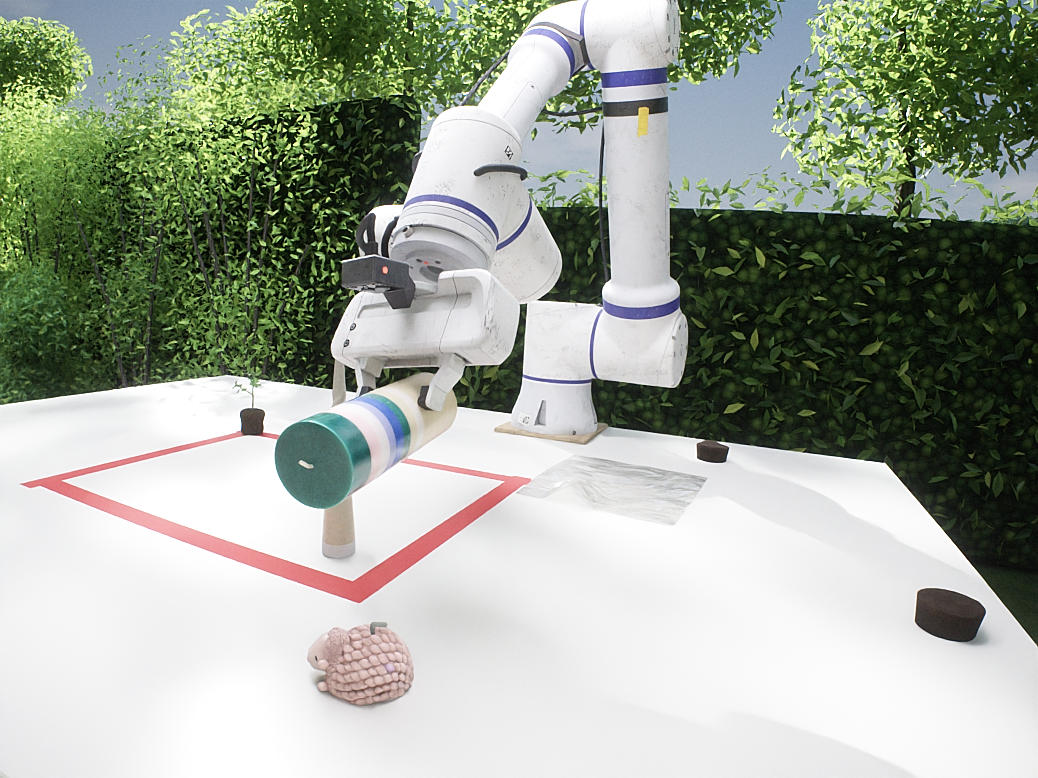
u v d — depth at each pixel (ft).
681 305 9.066
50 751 1.074
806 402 8.539
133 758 1.103
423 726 1.313
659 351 3.914
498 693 1.454
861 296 8.068
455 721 1.339
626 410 9.613
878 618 1.898
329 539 2.136
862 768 1.212
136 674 1.372
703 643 1.730
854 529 2.750
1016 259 7.221
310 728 1.269
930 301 7.722
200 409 4.496
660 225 3.645
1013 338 7.358
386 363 1.914
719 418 9.060
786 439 8.713
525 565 2.205
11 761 1.024
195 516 2.414
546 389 4.309
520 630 1.756
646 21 3.024
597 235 9.428
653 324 3.867
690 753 1.268
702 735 1.328
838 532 2.703
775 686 1.523
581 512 2.812
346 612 1.782
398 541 2.343
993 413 7.569
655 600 1.987
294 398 5.208
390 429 1.504
